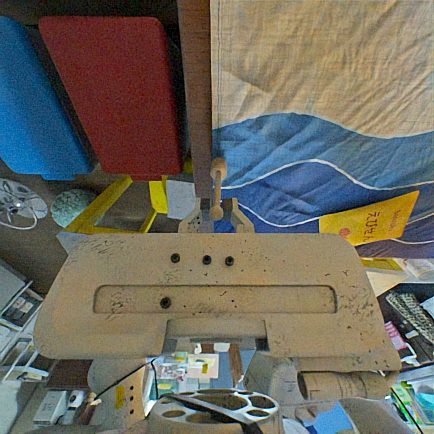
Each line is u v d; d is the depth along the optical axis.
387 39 0.145
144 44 0.359
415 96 0.170
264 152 0.208
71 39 0.356
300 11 0.136
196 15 0.139
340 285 0.101
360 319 0.090
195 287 0.102
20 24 0.362
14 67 0.386
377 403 0.344
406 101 0.173
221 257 0.112
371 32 0.143
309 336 0.086
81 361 2.398
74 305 0.091
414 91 0.168
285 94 0.171
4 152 0.513
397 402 1.807
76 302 0.093
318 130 0.191
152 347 0.080
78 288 0.097
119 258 0.111
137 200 1.273
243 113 0.182
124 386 0.322
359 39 0.145
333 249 0.116
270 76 0.162
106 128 0.465
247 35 0.145
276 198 0.251
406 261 0.690
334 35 0.144
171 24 0.651
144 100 0.423
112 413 0.297
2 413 2.117
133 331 0.079
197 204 0.152
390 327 1.559
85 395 2.450
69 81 0.401
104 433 0.074
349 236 0.283
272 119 0.185
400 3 0.133
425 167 0.217
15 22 0.352
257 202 0.257
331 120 0.185
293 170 0.223
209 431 0.058
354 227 0.270
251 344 3.692
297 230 0.293
